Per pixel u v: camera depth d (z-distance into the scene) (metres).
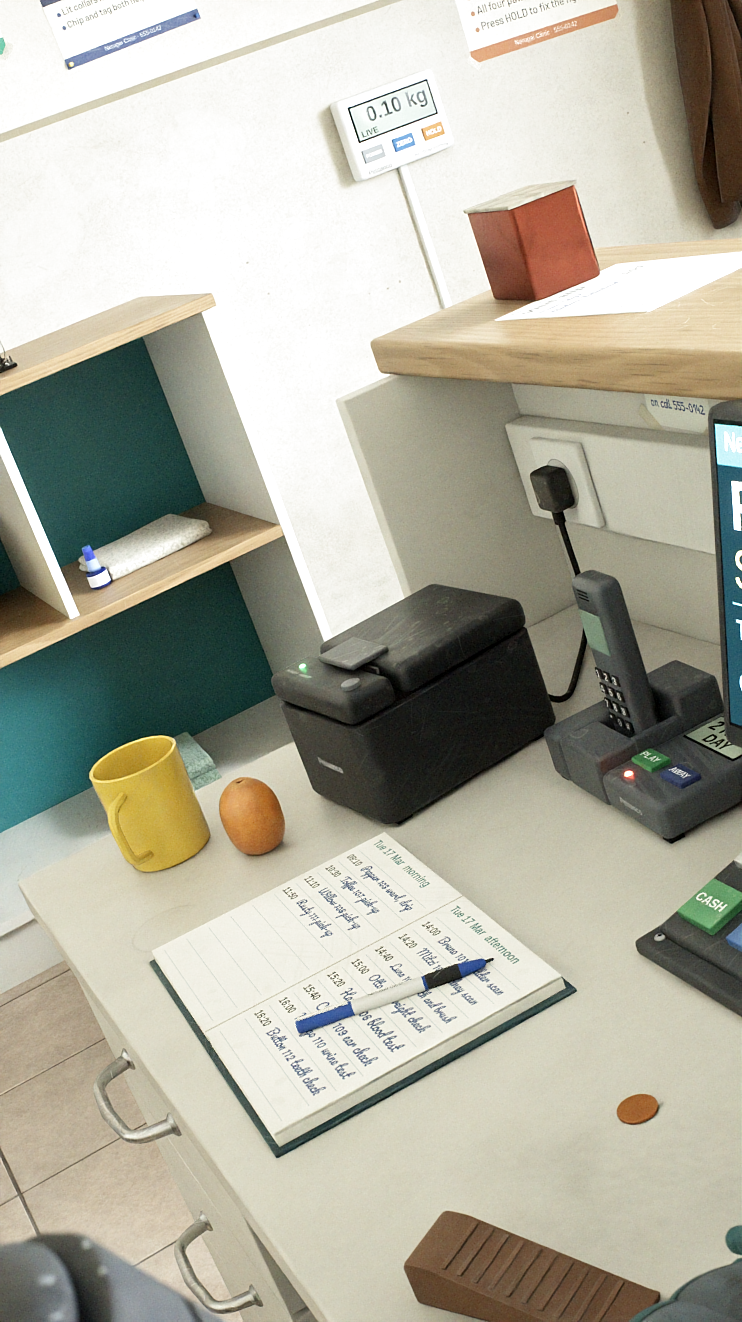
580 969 1.051
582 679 1.480
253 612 3.434
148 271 3.242
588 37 3.554
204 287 3.297
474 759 1.352
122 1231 2.201
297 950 1.172
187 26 3.178
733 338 1.076
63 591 2.867
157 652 3.396
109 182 3.174
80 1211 2.275
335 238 3.396
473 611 1.360
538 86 3.526
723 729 1.218
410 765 1.321
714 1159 0.845
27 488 3.213
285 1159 0.969
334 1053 1.033
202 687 3.454
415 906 1.173
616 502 1.446
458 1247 0.807
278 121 3.294
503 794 1.320
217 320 3.323
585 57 3.561
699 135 3.606
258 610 3.392
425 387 1.542
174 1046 1.131
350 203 3.395
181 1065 1.105
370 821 1.357
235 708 3.496
